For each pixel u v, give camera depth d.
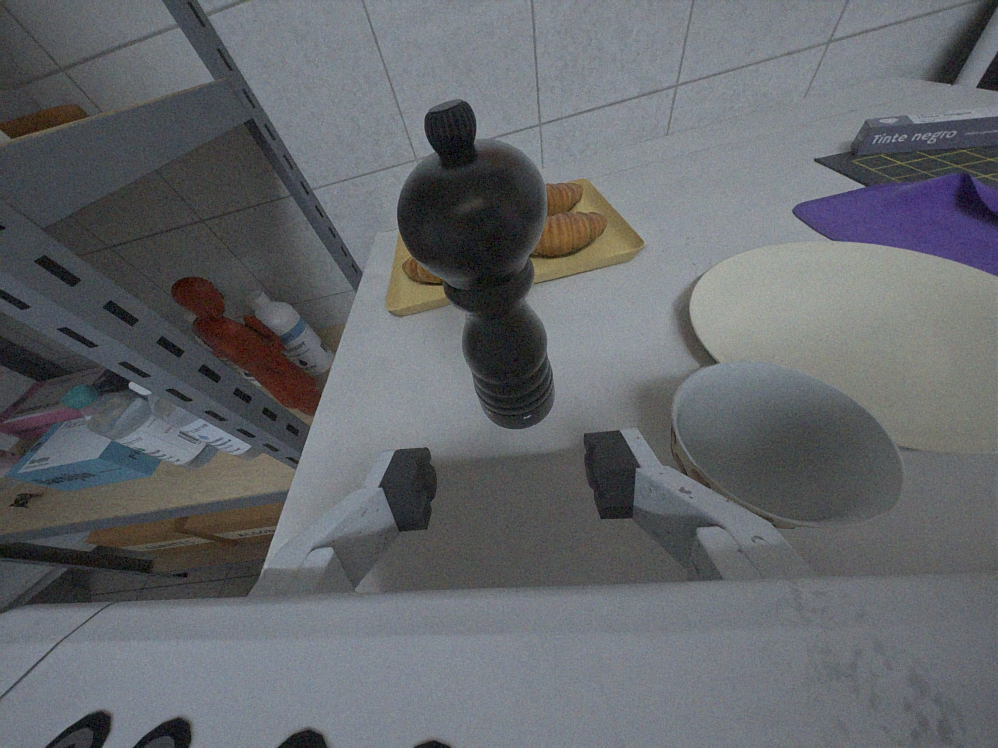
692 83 0.443
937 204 0.260
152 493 0.527
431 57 0.405
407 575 0.175
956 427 0.154
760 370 0.140
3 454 0.600
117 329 0.227
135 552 1.046
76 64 0.389
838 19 0.404
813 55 0.429
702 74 0.436
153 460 0.559
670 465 0.182
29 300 0.195
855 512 0.103
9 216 0.187
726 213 0.325
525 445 0.210
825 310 0.219
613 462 0.077
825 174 0.331
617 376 0.228
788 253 0.247
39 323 0.209
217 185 0.501
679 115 0.471
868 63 0.439
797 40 0.416
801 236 0.279
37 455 0.526
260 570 0.918
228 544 0.866
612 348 0.246
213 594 0.903
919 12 0.404
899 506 0.149
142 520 0.532
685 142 0.456
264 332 0.453
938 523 0.142
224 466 0.530
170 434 0.485
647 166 0.433
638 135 0.487
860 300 0.218
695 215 0.335
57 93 0.408
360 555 0.077
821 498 0.125
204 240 0.566
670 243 0.314
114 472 0.531
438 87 0.428
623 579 0.154
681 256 0.297
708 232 0.311
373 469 0.088
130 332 0.234
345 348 0.320
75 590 0.961
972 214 0.247
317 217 0.513
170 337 0.261
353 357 0.308
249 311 0.693
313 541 0.067
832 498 0.121
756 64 0.432
